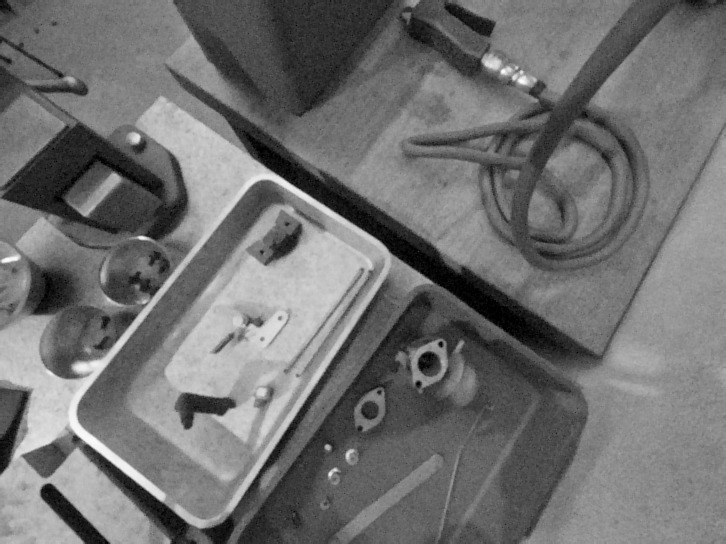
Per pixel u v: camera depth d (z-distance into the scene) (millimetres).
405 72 340
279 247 270
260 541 232
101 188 221
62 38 1401
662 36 354
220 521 217
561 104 133
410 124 327
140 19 1428
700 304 244
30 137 196
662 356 245
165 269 290
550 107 323
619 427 240
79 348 275
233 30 253
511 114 331
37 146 195
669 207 313
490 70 317
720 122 333
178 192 292
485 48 312
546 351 384
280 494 255
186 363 275
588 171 319
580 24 356
